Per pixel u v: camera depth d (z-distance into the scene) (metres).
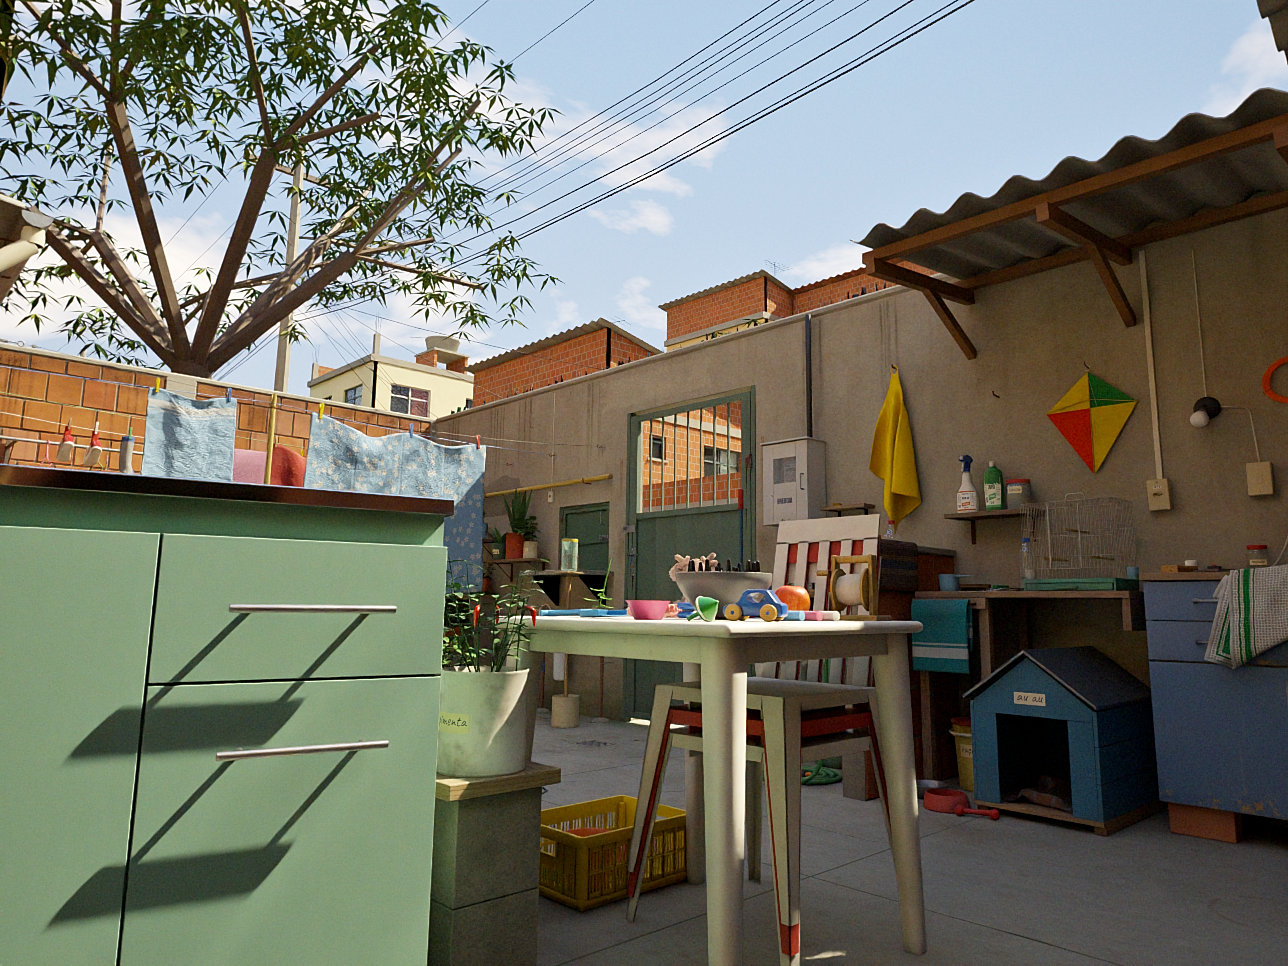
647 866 2.206
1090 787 2.824
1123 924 2.013
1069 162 2.852
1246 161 2.893
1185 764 2.815
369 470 5.227
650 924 1.977
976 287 3.966
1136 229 3.481
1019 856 2.556
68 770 1.045
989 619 3.375
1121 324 3.537
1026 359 3.810
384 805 1.236
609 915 2.029
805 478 4.402
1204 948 1.873
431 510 1.326
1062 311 3.720
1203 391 3.293
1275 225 3.187
